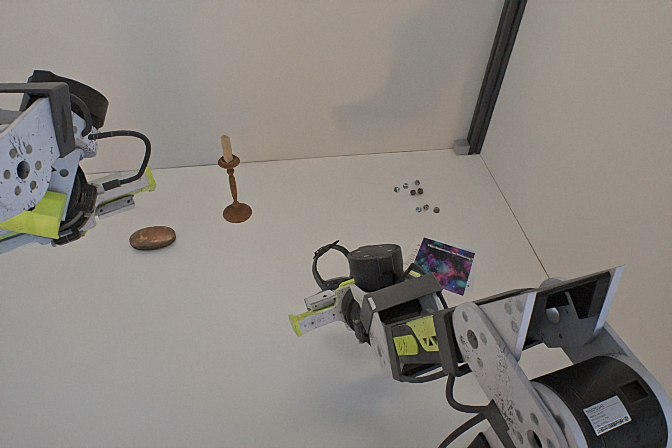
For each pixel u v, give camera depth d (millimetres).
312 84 958
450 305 822
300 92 968
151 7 806
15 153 291
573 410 221
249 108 978
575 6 726
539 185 876
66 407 682
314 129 1039
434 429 674
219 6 821
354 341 770
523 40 885
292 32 874
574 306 261
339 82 963
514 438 257
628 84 633
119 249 892
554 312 302
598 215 718
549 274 867
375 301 475
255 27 857
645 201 621
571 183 779
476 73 990
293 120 1015
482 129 1068
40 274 847
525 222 937
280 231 934
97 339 760
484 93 1002
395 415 687
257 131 1022
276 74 931
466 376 732
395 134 1079
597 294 246
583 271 766
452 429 675
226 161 857
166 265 869
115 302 810
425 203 998
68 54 844
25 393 694
